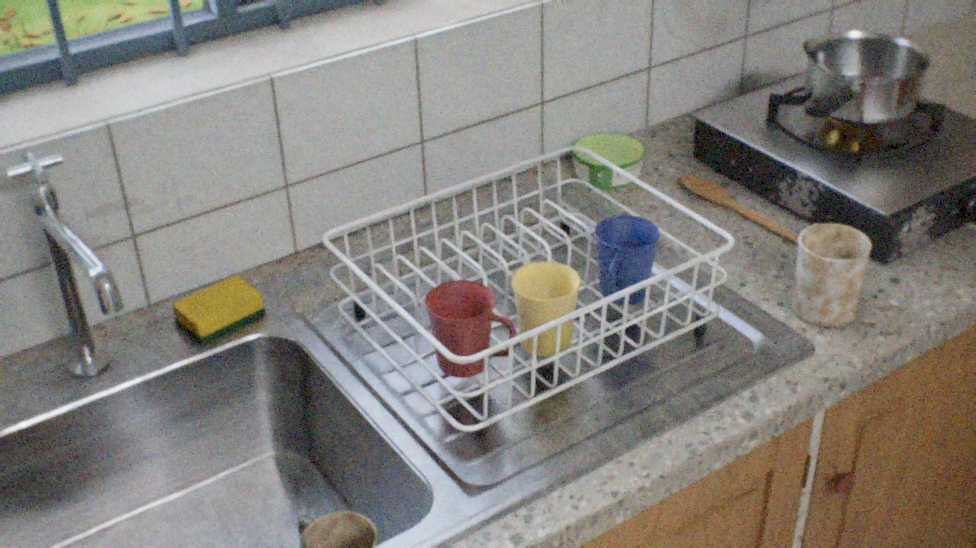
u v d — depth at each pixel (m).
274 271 1.476
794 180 1.528
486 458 1.185
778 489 1.373
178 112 1.324
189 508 1.366
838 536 1.545
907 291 1.408
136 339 1.357
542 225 1.517
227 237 1.439
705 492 1.279
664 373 1.293
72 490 1.301
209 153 1.371
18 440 1.238
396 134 1.518
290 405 1.407
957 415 1.579
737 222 1.551
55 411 1.253
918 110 1.577
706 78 1.816
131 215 1.349
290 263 1.491
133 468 1.336
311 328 1.370
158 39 1.427
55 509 1.298
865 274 1.331
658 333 1.356
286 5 1.477
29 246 1.293
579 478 1.152
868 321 1.359
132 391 1.295
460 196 1.625
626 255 1.311
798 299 1.355
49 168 1.266
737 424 1.214
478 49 1.532
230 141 1.380
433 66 1.502
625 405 1.249
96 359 1.305
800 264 1.333
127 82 1.367
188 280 1.435
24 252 1.293
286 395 1.400
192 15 1.467
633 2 1.653
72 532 1.322
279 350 1.371
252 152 1.405
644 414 1.227
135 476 1.342
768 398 1.247
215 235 1.428
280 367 1.382
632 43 1.689
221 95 1.346
